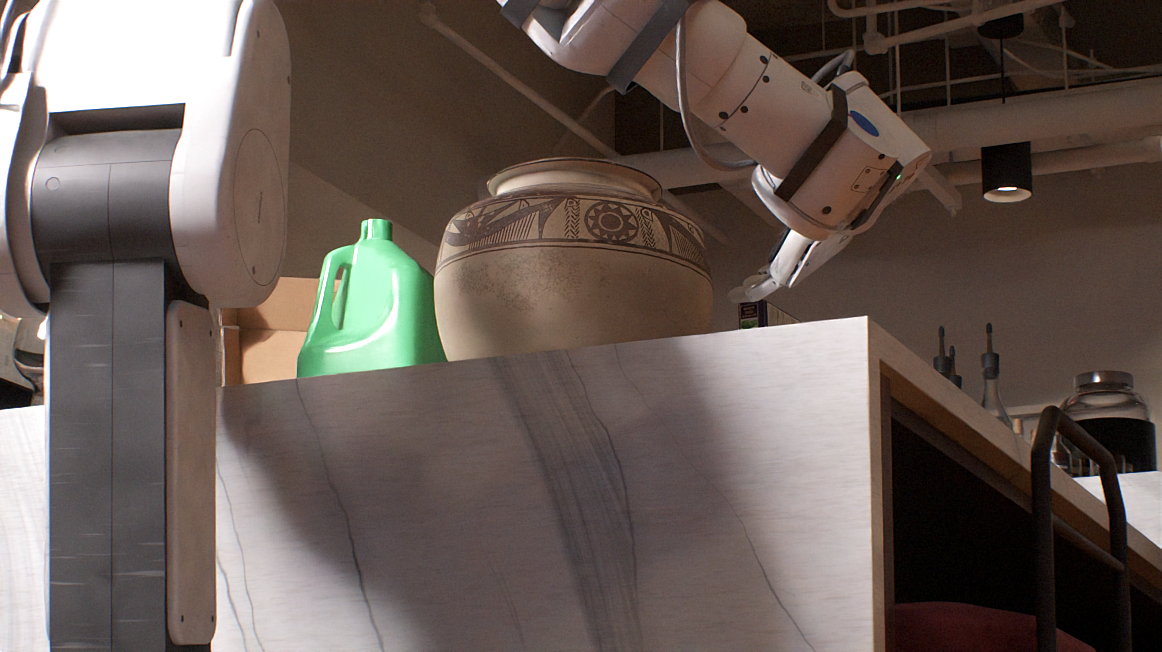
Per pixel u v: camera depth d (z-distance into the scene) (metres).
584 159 2.480
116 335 1.967
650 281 2.416
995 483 2.527
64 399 1.970
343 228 7.244
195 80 2.006
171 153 1.971
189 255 1.964
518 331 2.406
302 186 6.882
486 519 2.193
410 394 2.256
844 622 2.035
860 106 2.014
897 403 2.247
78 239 1.972
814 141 1.954
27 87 2.021
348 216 7.136
